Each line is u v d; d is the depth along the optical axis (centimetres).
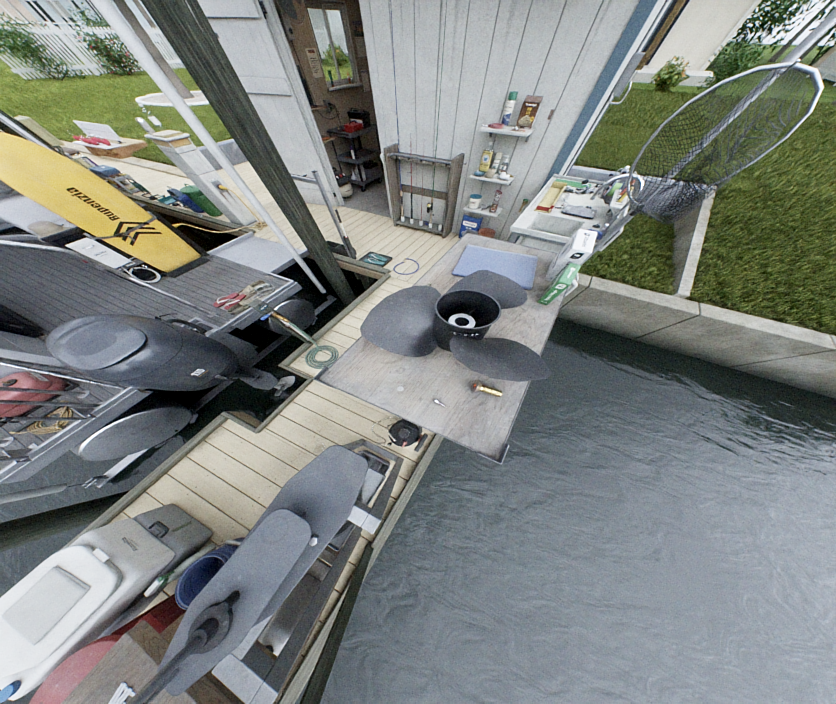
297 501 56.1
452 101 174.9
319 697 51.5
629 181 94.5
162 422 193.8
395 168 234.1
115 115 518.5
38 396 148.7
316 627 98.3
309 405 155.6
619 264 265.6
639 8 113.6
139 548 92.9
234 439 142.3
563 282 40.9
